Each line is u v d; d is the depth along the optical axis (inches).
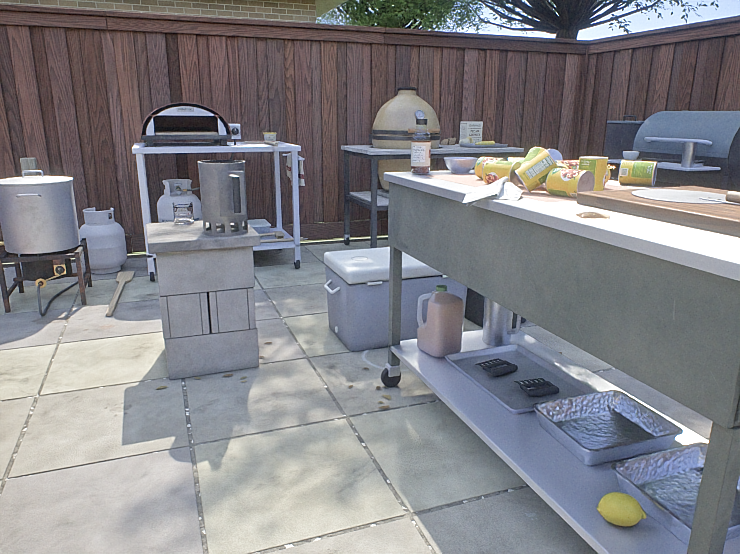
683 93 187.92
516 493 68.94
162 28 172.14
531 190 64.22
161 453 76.55
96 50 168.36
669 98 193.85
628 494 55.71
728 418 36.77
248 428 82.81
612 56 214.85
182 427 82.92
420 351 90.79
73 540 60.88
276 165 182.26
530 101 223.42
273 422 84.47
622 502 51.55
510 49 213.86
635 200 51.06
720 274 35.73
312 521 63.99
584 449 59.98
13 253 134.48
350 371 101.40
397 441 79.72
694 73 183.99
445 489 69.57
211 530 62.51
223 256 95.22
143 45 172.76
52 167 172.90
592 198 54.73
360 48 195.10
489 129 220.43
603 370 102.70
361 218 211.61
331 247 195.69
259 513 65.22
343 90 197.42
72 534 61.75
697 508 40.10
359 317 107.66
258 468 73.49
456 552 59.58
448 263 70.90
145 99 176.83
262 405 89.37
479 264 63.97
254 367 102.74
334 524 63.54
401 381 97.72
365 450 77.79
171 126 167.79
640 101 204.57
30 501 66.94
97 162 176.18
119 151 178.16
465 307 127.15
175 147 146.60
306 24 185.36
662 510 51.52
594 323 47.54
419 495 68.44
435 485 70.31
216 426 83.29
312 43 189.70
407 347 92.32
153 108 177.65
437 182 74.13
